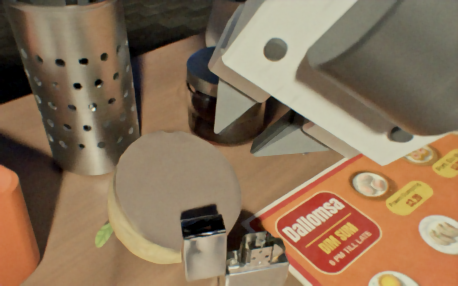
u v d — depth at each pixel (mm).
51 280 253
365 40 78
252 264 222
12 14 247
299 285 258
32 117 379
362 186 329
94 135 297
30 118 377
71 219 289
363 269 269
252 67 114
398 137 118
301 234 288
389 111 94
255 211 303
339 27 92
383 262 274
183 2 2674
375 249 282
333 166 346
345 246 282
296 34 102
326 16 96
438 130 92
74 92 272
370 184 331
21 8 237
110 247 273
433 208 315
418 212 311
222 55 117
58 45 250
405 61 79
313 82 113
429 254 281
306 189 323
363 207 311
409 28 75
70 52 254
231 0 409
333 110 119
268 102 421
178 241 220
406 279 265
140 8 2554
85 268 260
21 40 257
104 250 271
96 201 303
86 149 303
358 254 278
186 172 245
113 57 273
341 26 92
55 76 264
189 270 211
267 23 102
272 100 424
